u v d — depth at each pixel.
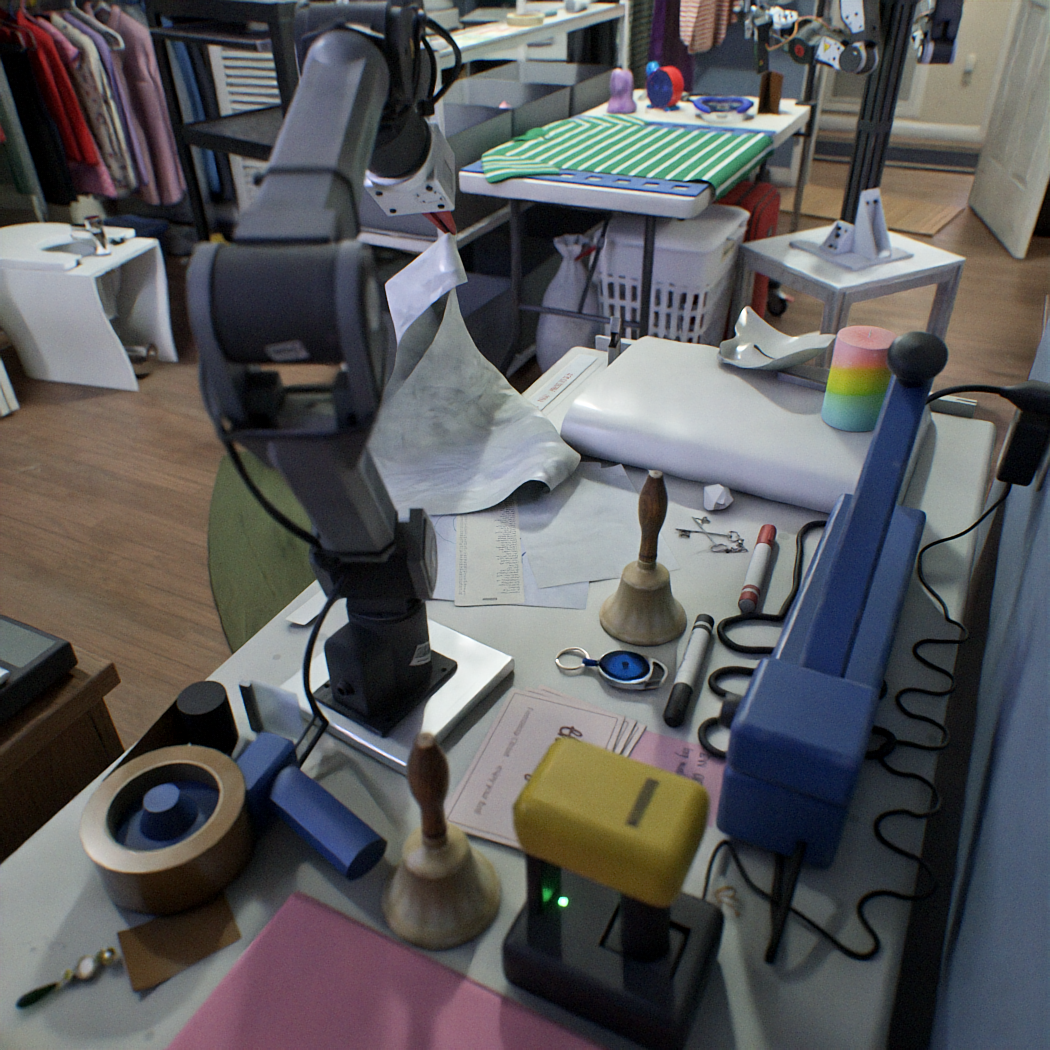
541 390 1.261
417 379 1.031
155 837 0.628
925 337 0.732
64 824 0.687
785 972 0.584
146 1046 0.553
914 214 4.339
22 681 0.756
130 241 2.945
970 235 4.113
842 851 0.656
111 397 2.936
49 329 2.881
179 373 3.074
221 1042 0.542
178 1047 0.540
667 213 2.050
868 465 0.723
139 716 1.794
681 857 0.466
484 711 0.773
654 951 0.541
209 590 2.115
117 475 2.541
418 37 0.650
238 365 0.477
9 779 0.762
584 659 0.811
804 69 4.511
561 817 0.483
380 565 0.689
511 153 2.341
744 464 1.013
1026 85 3.842
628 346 1.353
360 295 0.438
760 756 0.598
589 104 2.926
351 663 0.712
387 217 2.436
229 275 0.436
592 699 0.782
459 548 0.960
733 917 0.615
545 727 0.753
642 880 0.469
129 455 2.630
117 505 2.416
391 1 0.666
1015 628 0.722
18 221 3.573
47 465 2.592
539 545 0.963
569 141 2.441
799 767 0.587
